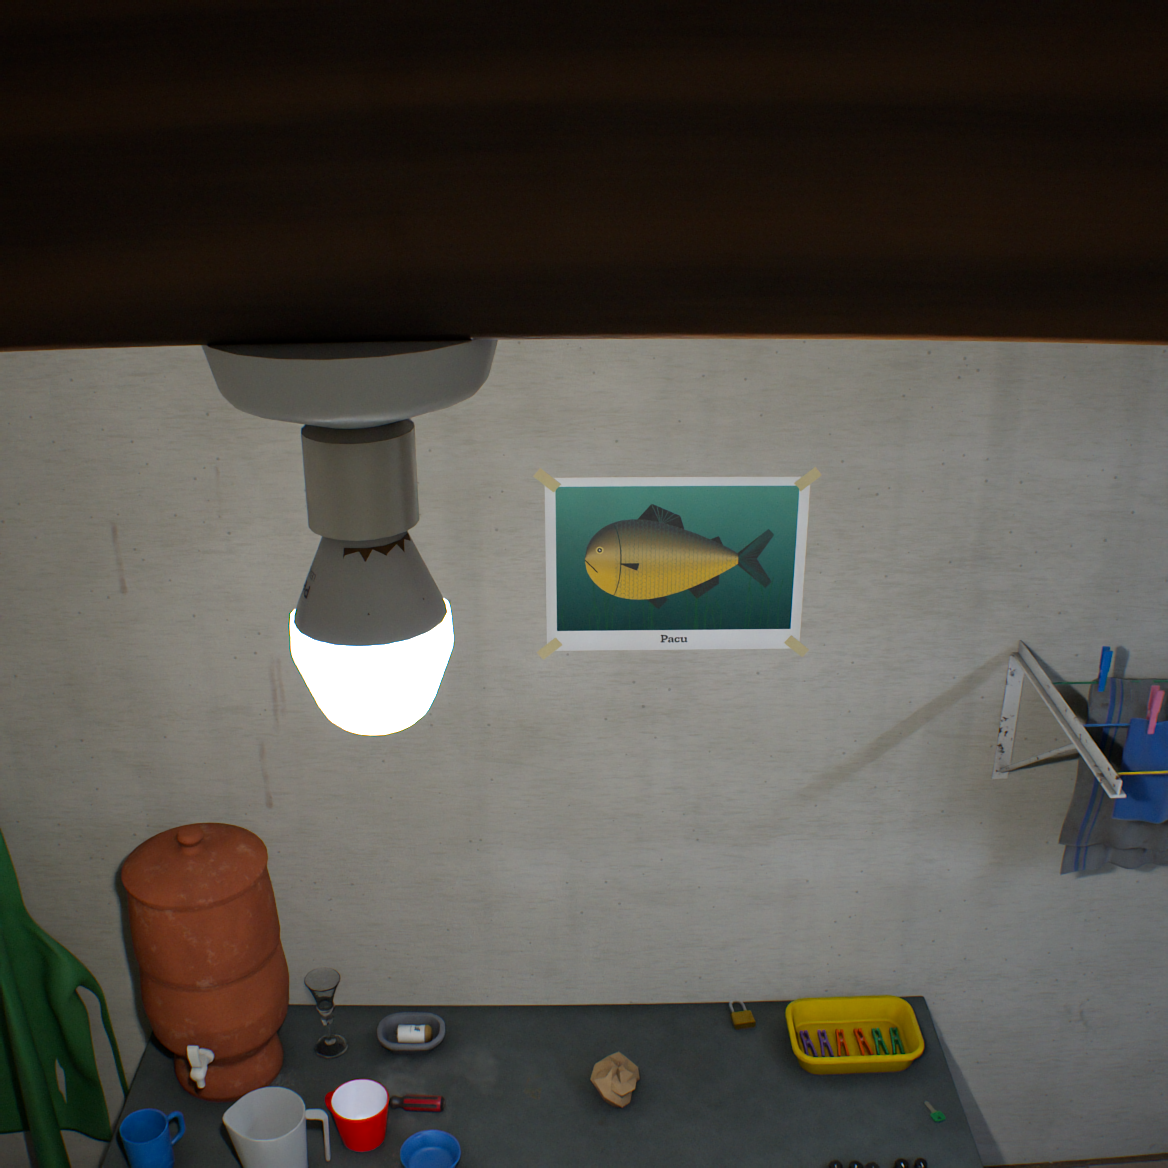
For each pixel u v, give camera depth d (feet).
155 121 1.279
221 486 6.759
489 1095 7.410
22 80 1.257
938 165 1.310
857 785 7.543
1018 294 1.364
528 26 1.251
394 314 1.364
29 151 1.286
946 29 1.256
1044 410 6.665
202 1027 6.960
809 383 6.595
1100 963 8.122
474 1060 7.675
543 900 7.826
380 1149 7.016
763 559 6.971
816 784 7.535
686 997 8.145
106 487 6.748
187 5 1.234
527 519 6.862
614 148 1.300
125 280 1.342
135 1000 8.111
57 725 7.307
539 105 1.282
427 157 1.300
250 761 7.415
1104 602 7.106
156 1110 6.840
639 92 1.279
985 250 1.345
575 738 7.386
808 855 7.731
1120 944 8.065
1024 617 7.134
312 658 1.543
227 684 7.218
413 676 1.555
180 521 6.831
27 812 7.539
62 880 7.735
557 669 7.212
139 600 7.007
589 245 1.339
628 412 6.642
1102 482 6.826
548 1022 7.986
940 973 8.115
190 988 6.871
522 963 8.015
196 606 7.027
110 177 1.299
